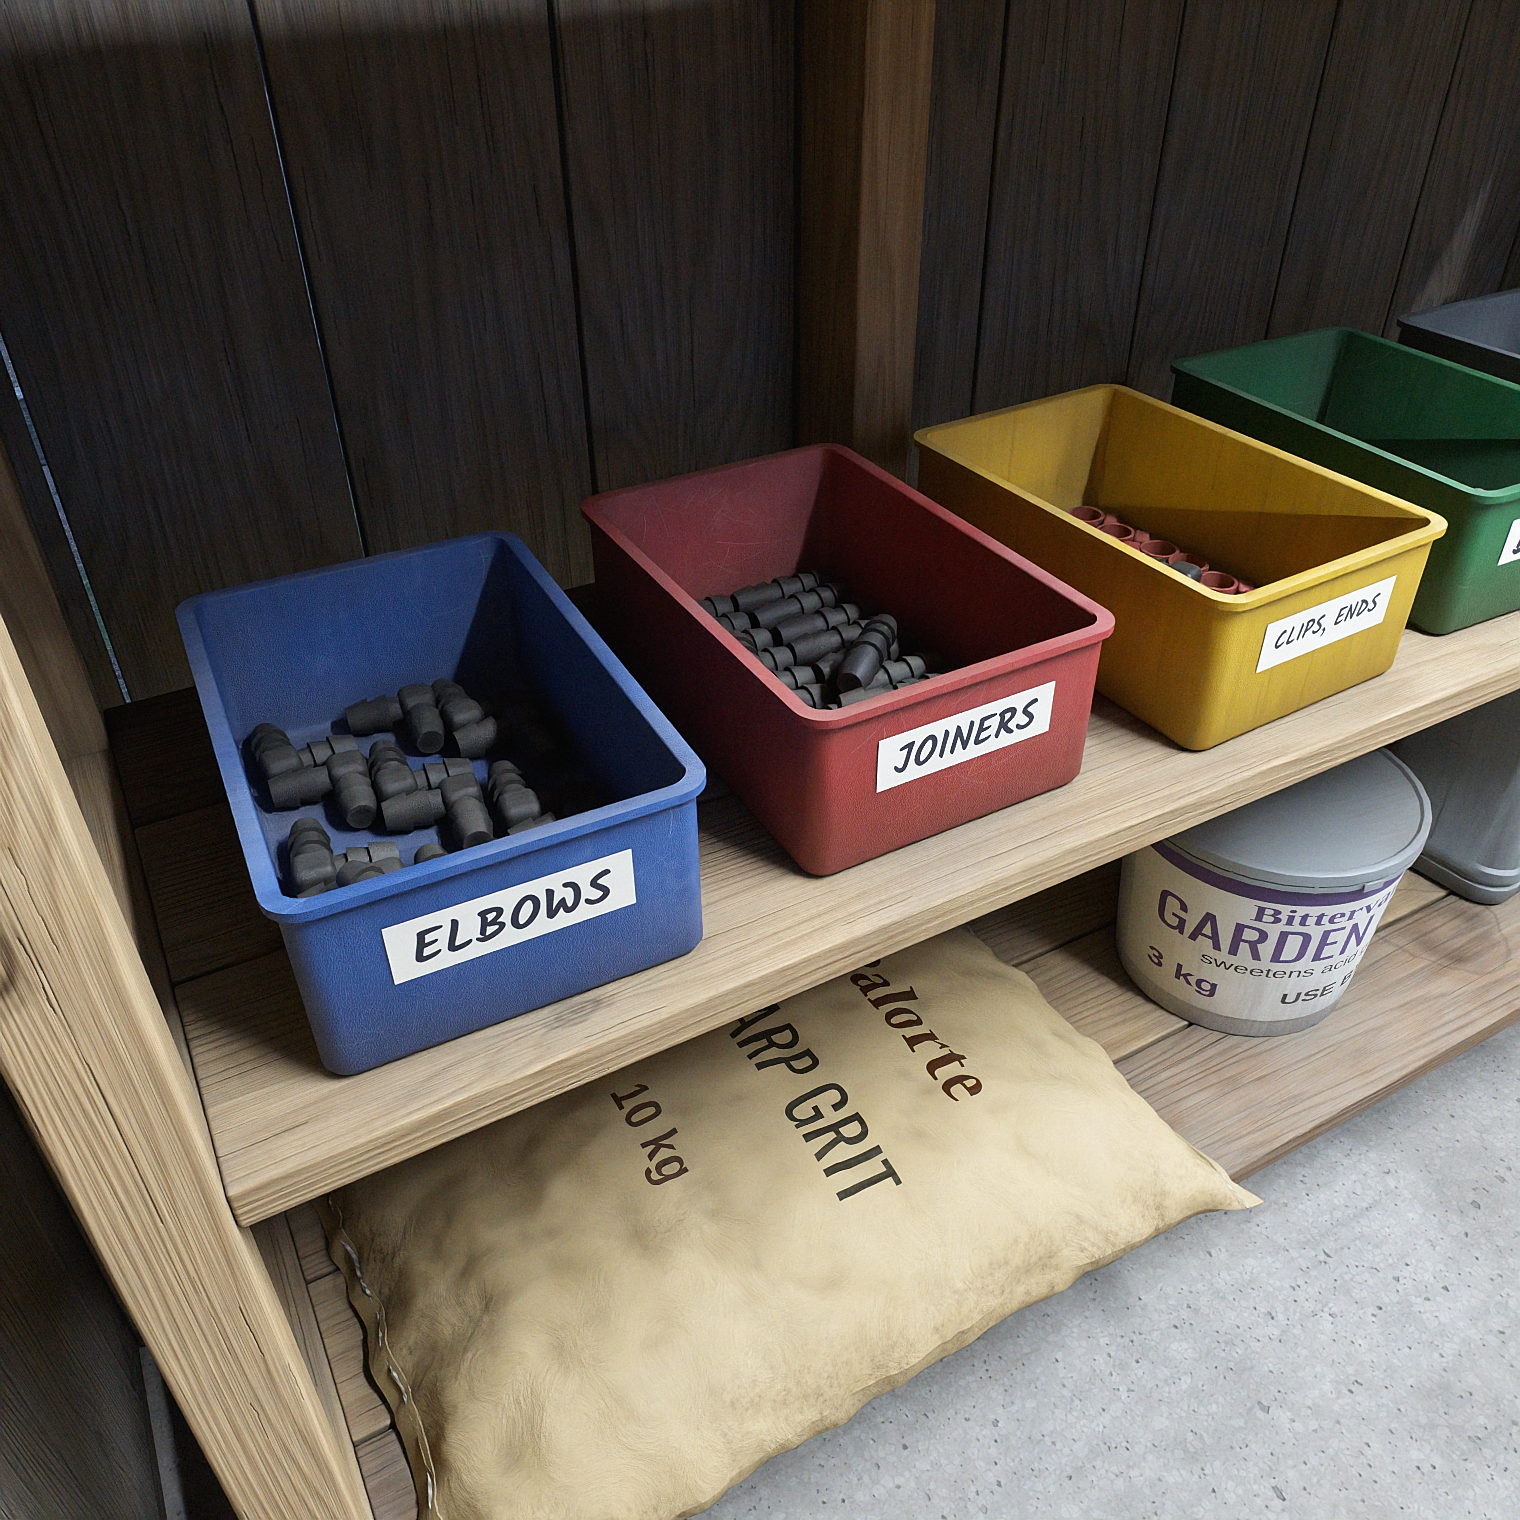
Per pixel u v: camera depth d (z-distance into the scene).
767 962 0.504
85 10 0.573
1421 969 0.992
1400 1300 0.935
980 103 0.817
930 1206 0.730
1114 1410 0.872
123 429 0.668
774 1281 0.700
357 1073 0.459
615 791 0.561
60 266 0.618
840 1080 0.778
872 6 0.677
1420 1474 0.836
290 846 0.544
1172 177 0.925
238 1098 0.453
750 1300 0.694
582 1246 0.711
